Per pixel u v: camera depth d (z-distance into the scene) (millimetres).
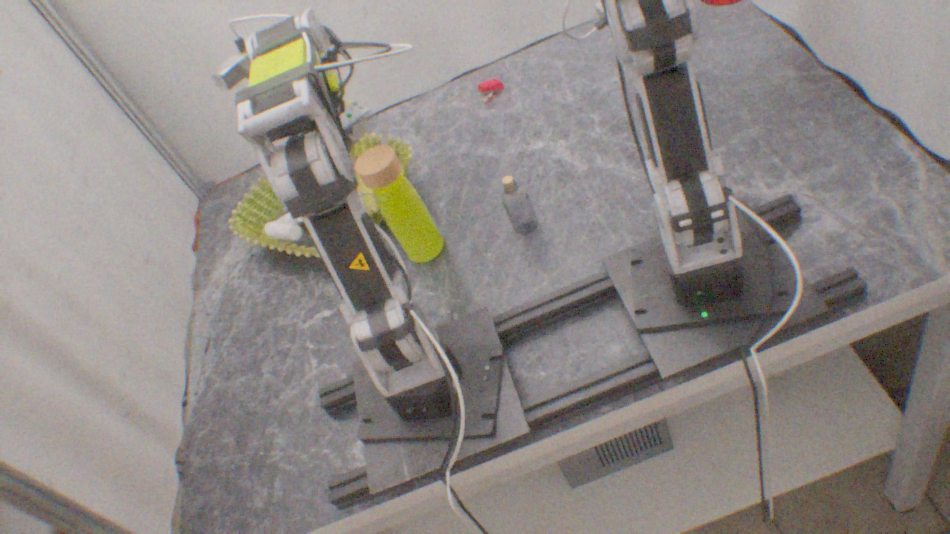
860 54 1024
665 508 1360
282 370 1069
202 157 1410
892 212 902
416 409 861
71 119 1115
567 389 857
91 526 765
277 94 728
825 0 1032
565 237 1056
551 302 955
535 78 1334
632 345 902
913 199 904
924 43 866
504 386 881
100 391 920
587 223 1059
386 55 769
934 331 990
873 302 833
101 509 828
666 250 841
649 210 1036
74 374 885
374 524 926
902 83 956
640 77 724
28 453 763
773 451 1362
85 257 1006
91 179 1097
